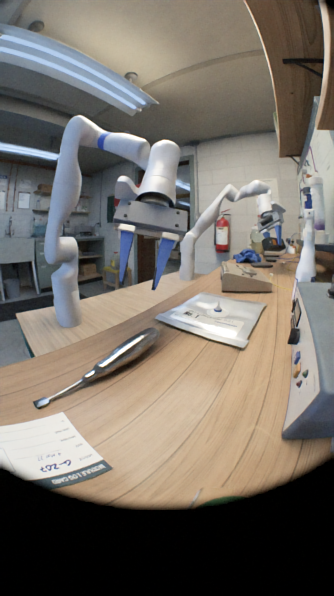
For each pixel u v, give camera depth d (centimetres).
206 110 143.7
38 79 78.9
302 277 29.7
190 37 57.4
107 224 319.9
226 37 52.6
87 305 70.9
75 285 53.8
